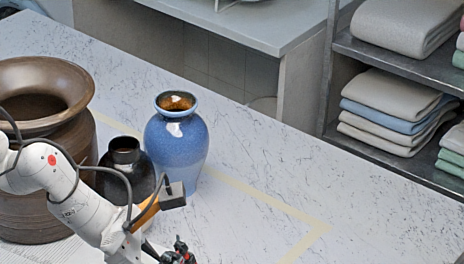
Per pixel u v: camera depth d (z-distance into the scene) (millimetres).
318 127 2930
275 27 2691
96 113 2348
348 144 2897
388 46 2662
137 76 2513
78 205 1381
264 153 2218
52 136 1800
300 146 2247
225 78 3759
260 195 2077
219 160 2188
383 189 2109
